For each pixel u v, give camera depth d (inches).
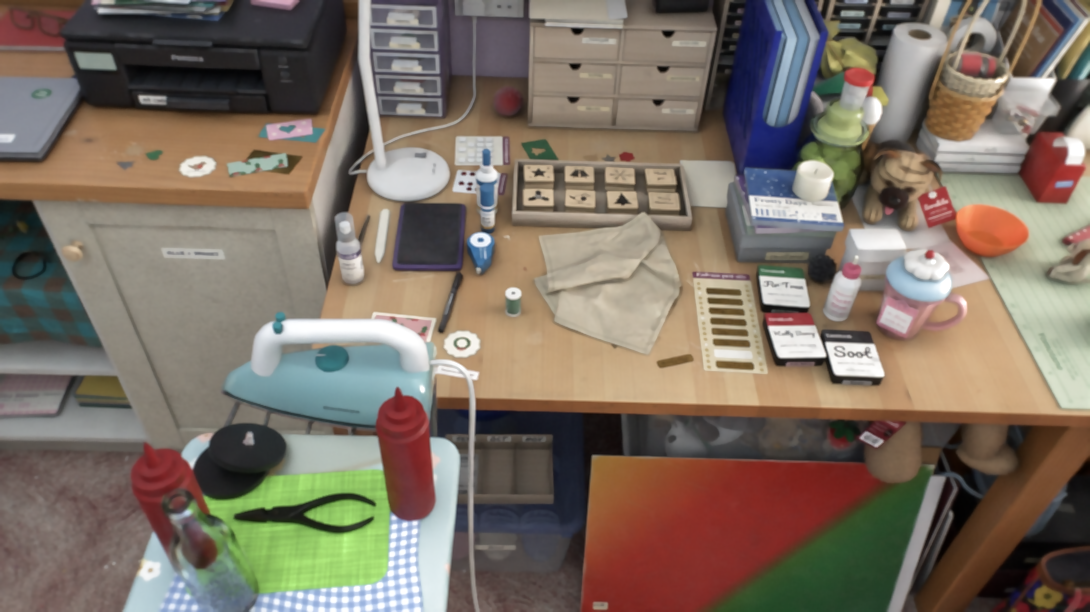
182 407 74.99
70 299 66.59
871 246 56.44
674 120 71.66
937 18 67.81
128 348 69.29
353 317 55.82
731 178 67.73
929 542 69.35
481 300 57.31
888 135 71.10
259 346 41.91
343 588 37.23
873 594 70.78
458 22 74.51
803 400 52.10
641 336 55.37
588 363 53.64
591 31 66.21
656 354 54.37
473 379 52.39
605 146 70.51
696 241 62.33
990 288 59.74
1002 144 67.86
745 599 71.09
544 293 57.76
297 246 61.65
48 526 77.39
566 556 76.74
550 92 69.91
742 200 60.73
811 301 58.25
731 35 70.08
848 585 70.29
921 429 58.28
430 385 43.74
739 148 68.05
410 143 69.91
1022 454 59.15
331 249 65.49
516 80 77.41
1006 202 66.55
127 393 74.32
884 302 55.06
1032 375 54.15
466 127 71.82
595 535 67.65
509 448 73.05
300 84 60.94
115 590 73.33
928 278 52.19
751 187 60.31
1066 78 69.72
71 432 78.98
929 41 66.24
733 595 70.87
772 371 53.67
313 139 60.92
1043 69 67.64
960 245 62.92
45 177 56.83
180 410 75.28
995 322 57.39
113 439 78.89
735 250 61.49
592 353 54.25
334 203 66.07
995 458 58.96
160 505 33.23
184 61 59.81
